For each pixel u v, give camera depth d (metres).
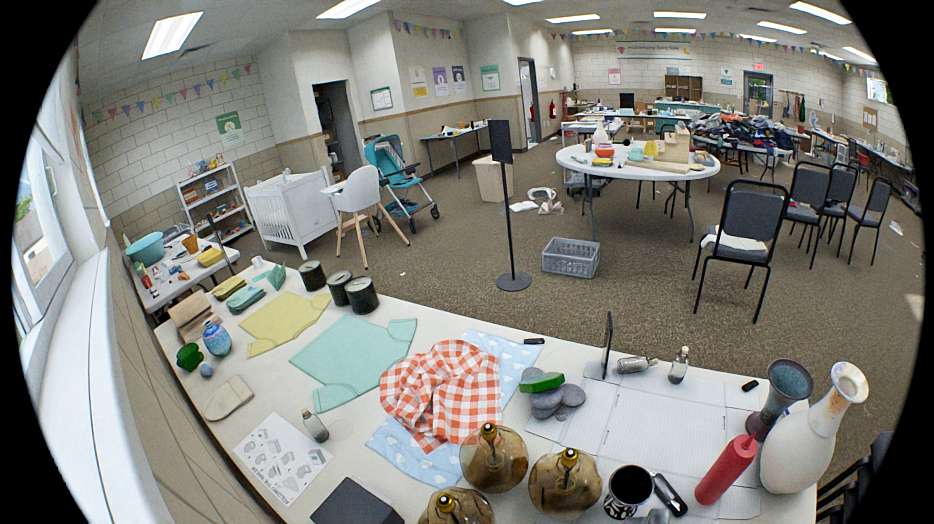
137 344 0.612
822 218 2.669
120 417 0.132
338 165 6.518
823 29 2.676
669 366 0.723
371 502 0.477
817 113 5.915
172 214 3.915
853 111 4.573
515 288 2.442
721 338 1.641
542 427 0.651
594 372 0.757
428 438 0.665
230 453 0.637
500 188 4.129
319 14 3.615
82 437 0.106
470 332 0.963
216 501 0.304
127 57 1.953
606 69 9.154
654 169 2.222
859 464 0.344
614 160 2.550
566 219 3.451
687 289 2.104
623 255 2.645
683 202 3.497
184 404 0.784
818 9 1.977
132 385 0.323
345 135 5.999
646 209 3.433
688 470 0.485
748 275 1.908
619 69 8.942
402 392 0.763
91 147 2.500
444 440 0.657
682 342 1.695
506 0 4.597
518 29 5.937
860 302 1.445
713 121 3.348
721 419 0.554
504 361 0.842
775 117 6.908
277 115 4.897
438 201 4.593
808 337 1.415
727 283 2.066
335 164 6.137
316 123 4.768
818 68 5.181
